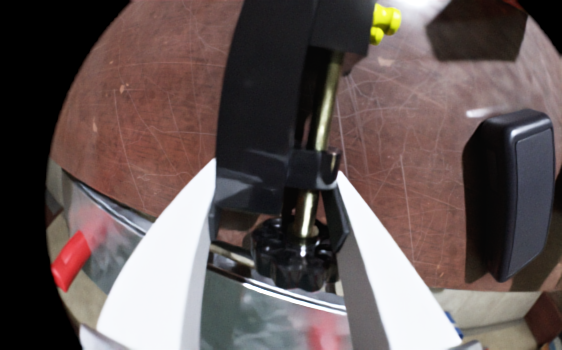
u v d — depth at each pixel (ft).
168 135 0.313
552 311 4.637
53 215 2.551
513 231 0.322
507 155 0.269
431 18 0.247
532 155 0.262
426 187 0.372
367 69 0.293
